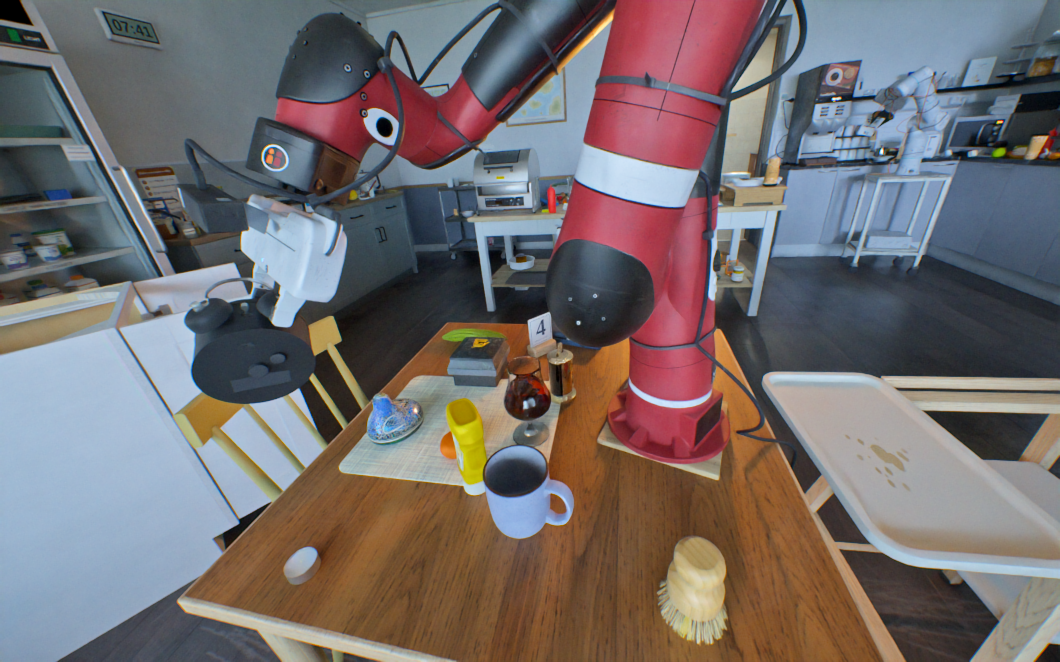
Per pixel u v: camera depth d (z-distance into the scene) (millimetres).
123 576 1094
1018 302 2545
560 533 498
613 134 286
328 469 634
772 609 401
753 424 656
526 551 479
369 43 367
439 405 770
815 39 3446
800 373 777
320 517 548
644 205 303
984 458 1422
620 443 624
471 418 503
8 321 1159
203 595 459
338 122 367
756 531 480
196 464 1144
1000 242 2794
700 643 379
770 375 779
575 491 556
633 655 374
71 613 1036
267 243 401
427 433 695
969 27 3211
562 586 438
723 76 265
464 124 460
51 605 1004
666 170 288
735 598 413
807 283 3130
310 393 2174
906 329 2331
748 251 4083
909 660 909
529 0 386
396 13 4039
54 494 952
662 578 438
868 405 692
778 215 3658
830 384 756
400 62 4252
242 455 715
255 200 412
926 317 2450
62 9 1913
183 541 1174
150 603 1158
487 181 2636
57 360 896
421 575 461
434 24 4019
